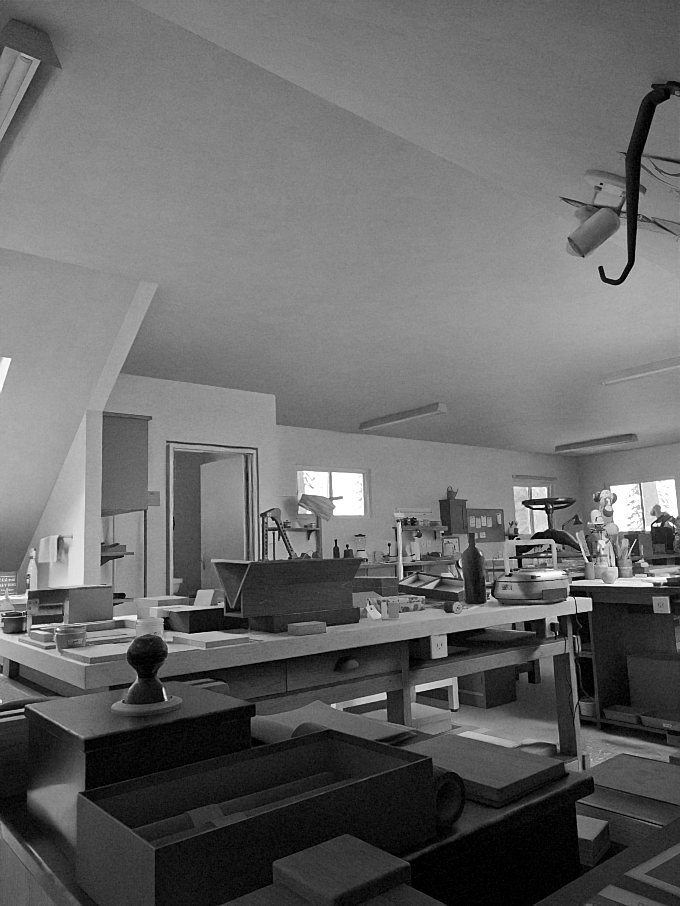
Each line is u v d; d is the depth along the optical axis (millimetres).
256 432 6159
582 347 5145
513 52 1130
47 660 1869
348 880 503
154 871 537
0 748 917
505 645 2841
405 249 3346
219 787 772
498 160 2198
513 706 4483
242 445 6046
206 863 566
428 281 3760
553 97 1301
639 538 7978
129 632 2210
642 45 920
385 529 8712
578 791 891
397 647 2361
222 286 3728
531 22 977
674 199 1830
